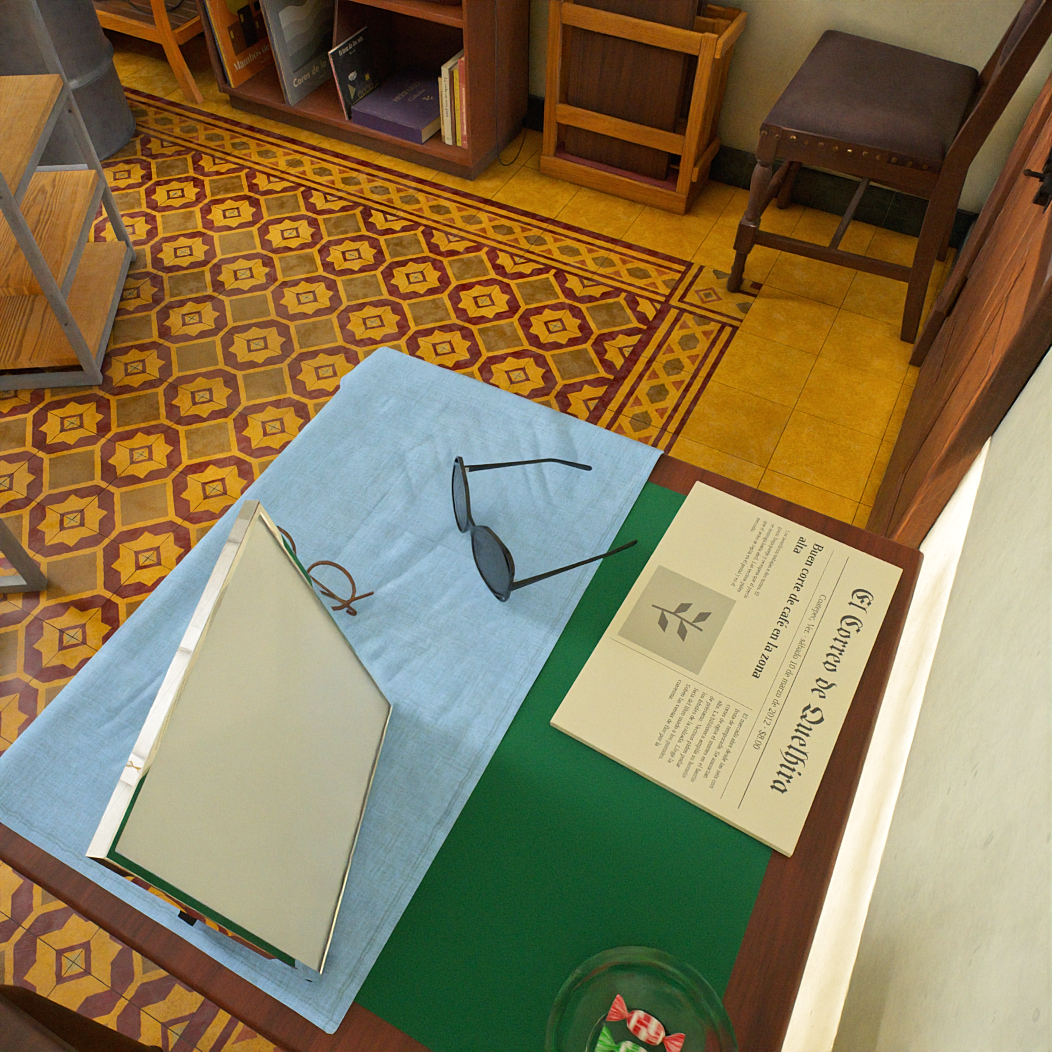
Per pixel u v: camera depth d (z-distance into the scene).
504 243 2.281
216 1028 1.190
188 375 1.971
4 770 0.665
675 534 0.801
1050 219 1.050
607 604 0.763
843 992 0.560
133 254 2.214
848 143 1.780
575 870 0.627
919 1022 0.417
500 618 0.753
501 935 0.600
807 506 1.753
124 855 0.397
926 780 0.575
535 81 2.526
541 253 2.257
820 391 1.953
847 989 0.554
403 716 0.697
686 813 0.652
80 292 2.046
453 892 0.617
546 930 0.602
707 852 0.635
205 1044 1.179
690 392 1.949
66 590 1.618
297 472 0.850
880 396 1.945
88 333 1.959
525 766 0.673
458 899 0.614
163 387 1.947
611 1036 0.550
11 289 1.759
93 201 1.980
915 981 0.445
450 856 0.632
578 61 2.226
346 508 0.825
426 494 0.836
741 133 2.348
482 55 2.220
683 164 2.262
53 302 1.766
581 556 0.793
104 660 0.722
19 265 1.799
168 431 1.865
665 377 1.978
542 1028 0.566
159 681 0.714
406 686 0.713
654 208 2.383
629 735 0.680
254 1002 0.575
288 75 2.505
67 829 0.641
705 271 2.215
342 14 2.370
